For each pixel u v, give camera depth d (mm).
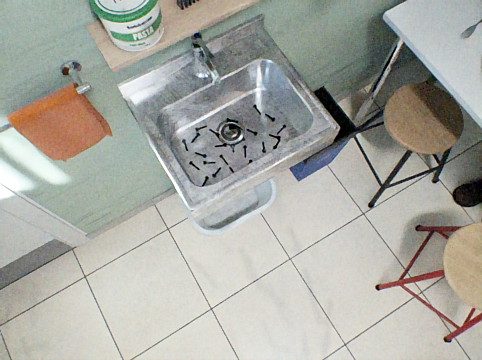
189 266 1798
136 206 1817
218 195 1012
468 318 1568
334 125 1078
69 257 1818
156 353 1678
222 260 1806
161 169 1639
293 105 1168
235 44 1173
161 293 1760
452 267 1345
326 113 1091
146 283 1775
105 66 1000
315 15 1313
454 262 1351
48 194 1346
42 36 833
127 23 759
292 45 1389
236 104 1245
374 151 1985
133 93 1118
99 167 1375
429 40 1309
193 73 1140
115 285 1774
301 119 1164
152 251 1823
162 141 1067
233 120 1216
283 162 1062
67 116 949
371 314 1724
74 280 1783
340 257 1807
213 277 1781
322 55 1570
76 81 922
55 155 1050
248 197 1903
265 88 1257
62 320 1726
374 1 1441
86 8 834
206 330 1707
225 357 1671
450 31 1321
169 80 1132
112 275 1789
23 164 1146
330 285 1766
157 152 1055
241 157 1183
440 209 1881
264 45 1171
